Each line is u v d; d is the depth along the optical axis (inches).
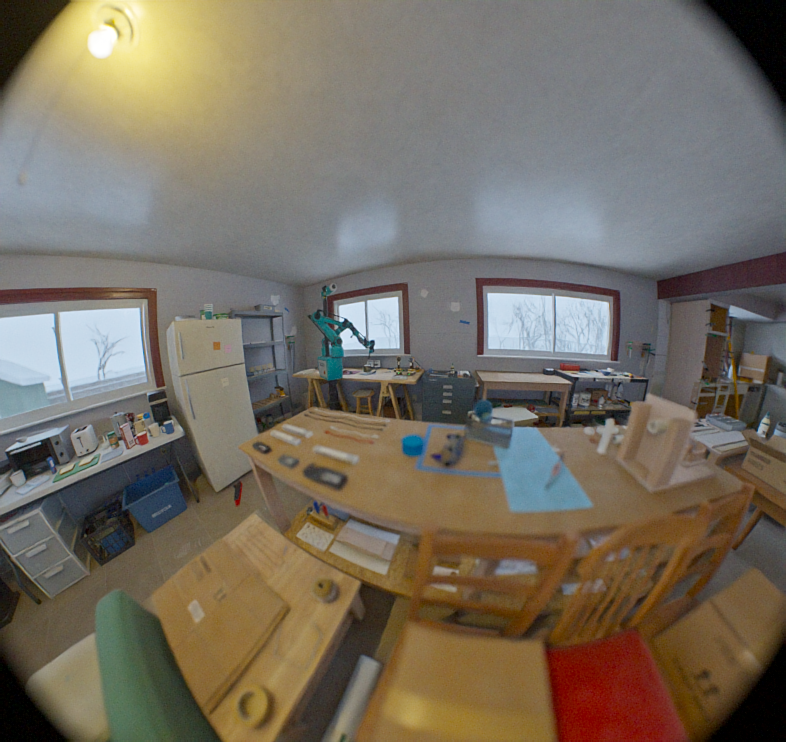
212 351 49.60
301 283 118.36
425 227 60.55
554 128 11.89
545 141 15.39
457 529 14.88
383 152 26.73
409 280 102.00
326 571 20.98
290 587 17.05
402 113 17.13
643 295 45.87
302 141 20.68
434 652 6.21
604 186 17.23
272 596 14.43
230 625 8.28
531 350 87.33
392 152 26.79
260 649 7.21
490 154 23.63
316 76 8.94
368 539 34.87
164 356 46.07
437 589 23.08
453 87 11.14
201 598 9.55
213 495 45.97
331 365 76.52
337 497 20.23
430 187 38.36
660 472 7.18
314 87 10.62
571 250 52.95
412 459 27.89
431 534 12.45
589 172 16.48
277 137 17.98
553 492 15.63
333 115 16.49
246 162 20.80
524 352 89.16
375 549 32.25
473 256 83.88
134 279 28.99
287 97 11.01
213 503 42.55
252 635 8.33
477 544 11.68
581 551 13.62
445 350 102.41
